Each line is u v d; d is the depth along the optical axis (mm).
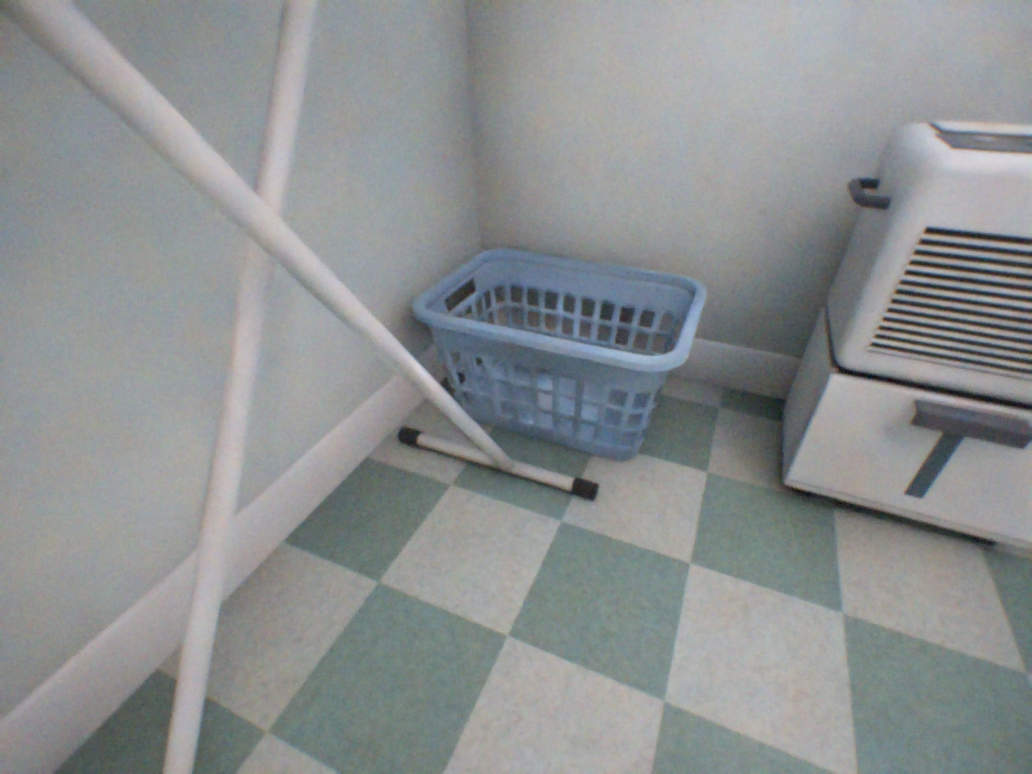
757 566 720
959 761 529
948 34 669
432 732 549
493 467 865
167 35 465
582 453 910
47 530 468
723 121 821
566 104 898
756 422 983
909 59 697
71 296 443
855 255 691
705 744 541
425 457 900
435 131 879
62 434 461
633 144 892
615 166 924
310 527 773
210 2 493
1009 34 649
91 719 542
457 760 528
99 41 209
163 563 586
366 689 584
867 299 609
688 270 978
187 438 578
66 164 419
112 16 425
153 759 528
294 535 761
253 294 377
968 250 539
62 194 421
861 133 761
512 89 920
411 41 770
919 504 726
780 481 855
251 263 374
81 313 453
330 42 634
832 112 761
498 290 1177
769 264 915
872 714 565
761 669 604
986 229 524
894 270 577
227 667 604
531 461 892
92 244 449
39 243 415
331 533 764
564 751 535
